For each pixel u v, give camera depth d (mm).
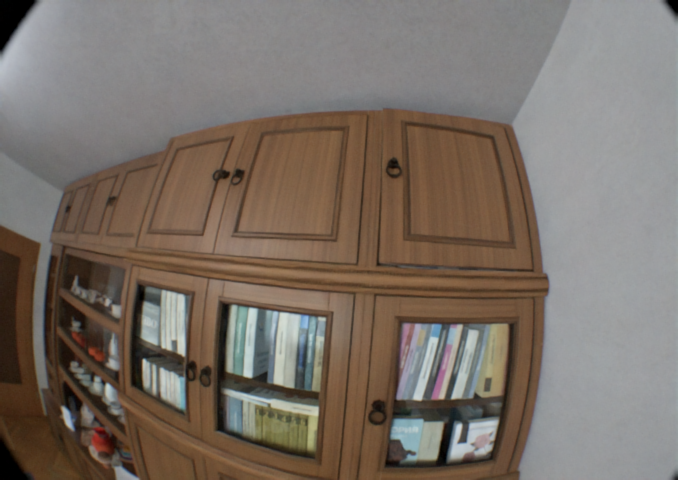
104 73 414
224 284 591
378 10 402
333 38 496
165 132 840
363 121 684
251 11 390
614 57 164
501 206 559
